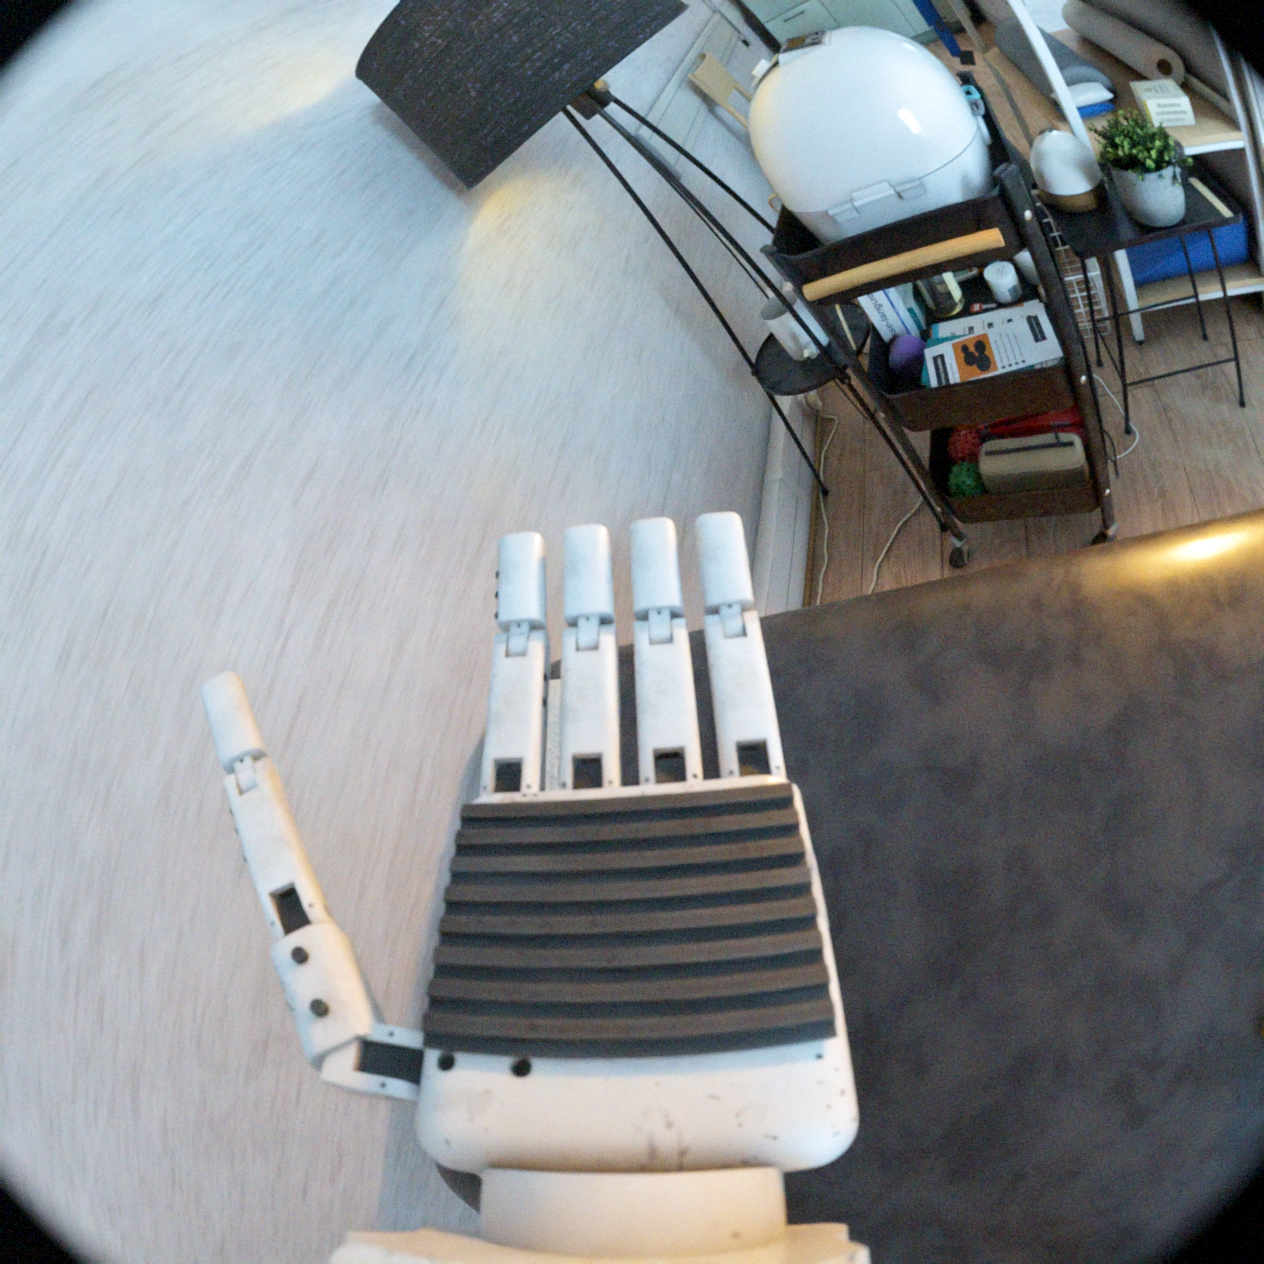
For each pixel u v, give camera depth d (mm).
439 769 765
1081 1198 155
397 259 782
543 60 501
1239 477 731
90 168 414
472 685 817
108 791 465
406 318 791
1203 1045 159
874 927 338
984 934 288
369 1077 90
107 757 471
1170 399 882
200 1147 412
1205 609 258
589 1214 58
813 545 1445
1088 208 647
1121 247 594
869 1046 300
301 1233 448
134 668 506
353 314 729
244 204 598
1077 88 627
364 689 706
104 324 475
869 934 338
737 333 1461
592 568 179
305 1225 458
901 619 427
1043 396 685
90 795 449
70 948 389
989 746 337
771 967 97
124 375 501
